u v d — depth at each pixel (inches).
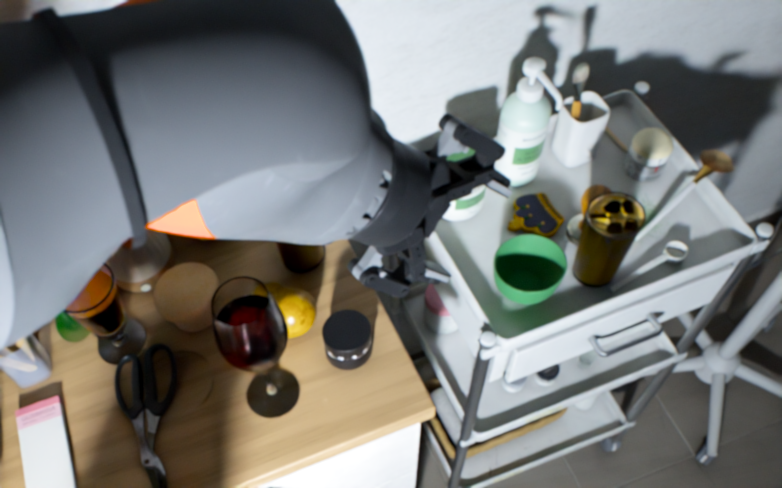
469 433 48.48
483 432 50.48
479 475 61.85
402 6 35.93
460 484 61.93
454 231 41.74
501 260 39.03
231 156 11.26
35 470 37.58
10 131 9.31
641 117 41.64
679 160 39.95
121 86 9.94
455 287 41.29
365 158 15.65
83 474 37.42
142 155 10.37
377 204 17.06
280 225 15.48
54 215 10.04
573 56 42.55
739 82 49.22
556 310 38.57
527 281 39.35
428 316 52.77
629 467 65.50
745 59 47.08
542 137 38.57
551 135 42.85
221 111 10.75
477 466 62.18
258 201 13.86
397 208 17.89
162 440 37.16
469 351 52.93
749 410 64.87
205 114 10.62
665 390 67.31
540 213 40.60
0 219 9.47
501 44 40.12
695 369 64.21
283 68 11.22
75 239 10.49
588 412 61.78
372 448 38.28
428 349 52.48
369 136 15.62
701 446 64.69
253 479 35.34
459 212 41.03
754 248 36.91
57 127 9.64
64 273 10.80
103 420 38.35
